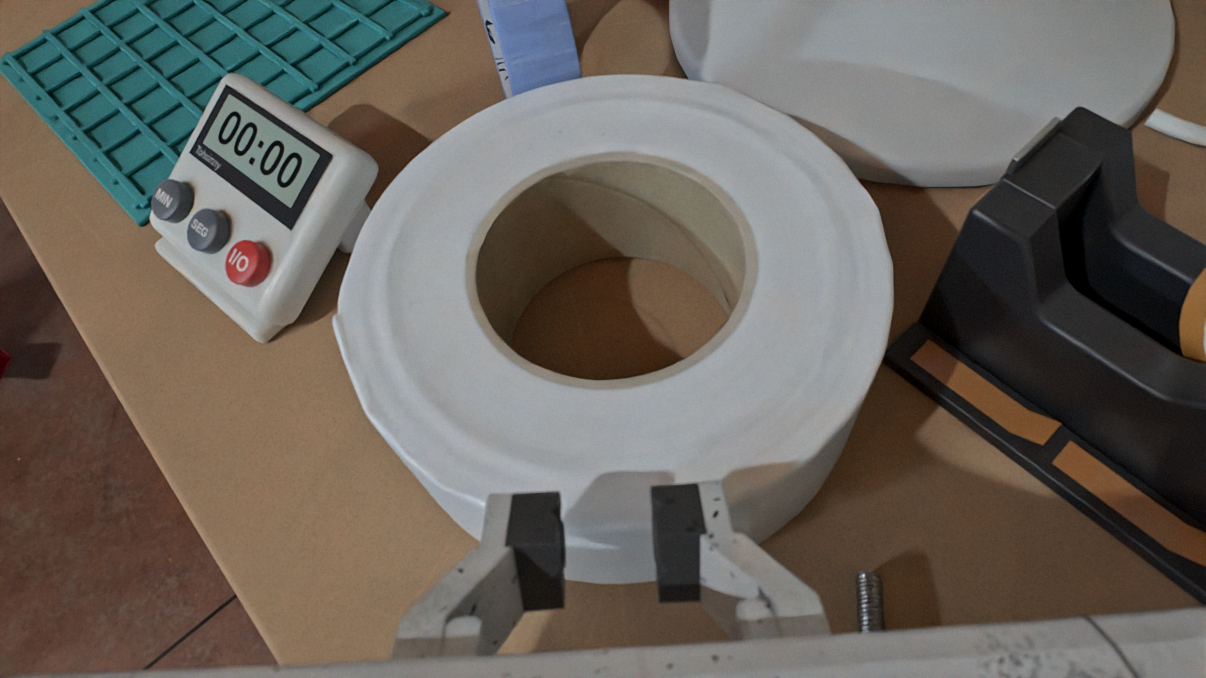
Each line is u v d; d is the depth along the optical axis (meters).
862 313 0.201
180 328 0.287
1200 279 0.191
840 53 0.294
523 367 0.203
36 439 1.267
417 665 0.110
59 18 0.406
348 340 0.212
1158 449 0.206
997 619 0.208
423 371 0.204
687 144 0.238
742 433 0.186
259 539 0.241
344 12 0.376
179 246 0.287
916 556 0.219
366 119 0.338
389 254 0.225
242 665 1.044
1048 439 0.227
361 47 0.356
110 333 0.289
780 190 0.226
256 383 0.271
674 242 0.265
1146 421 0.203
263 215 0.270
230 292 0.274
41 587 1.130
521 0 0.244
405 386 0.202
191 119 0.345
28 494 1.214
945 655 0.105
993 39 0.286
